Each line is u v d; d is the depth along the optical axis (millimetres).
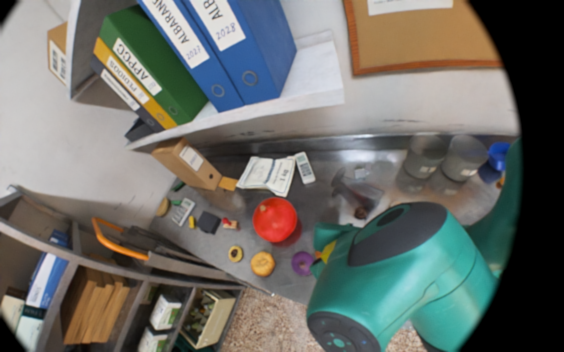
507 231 86
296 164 706
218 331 922
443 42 197
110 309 451
